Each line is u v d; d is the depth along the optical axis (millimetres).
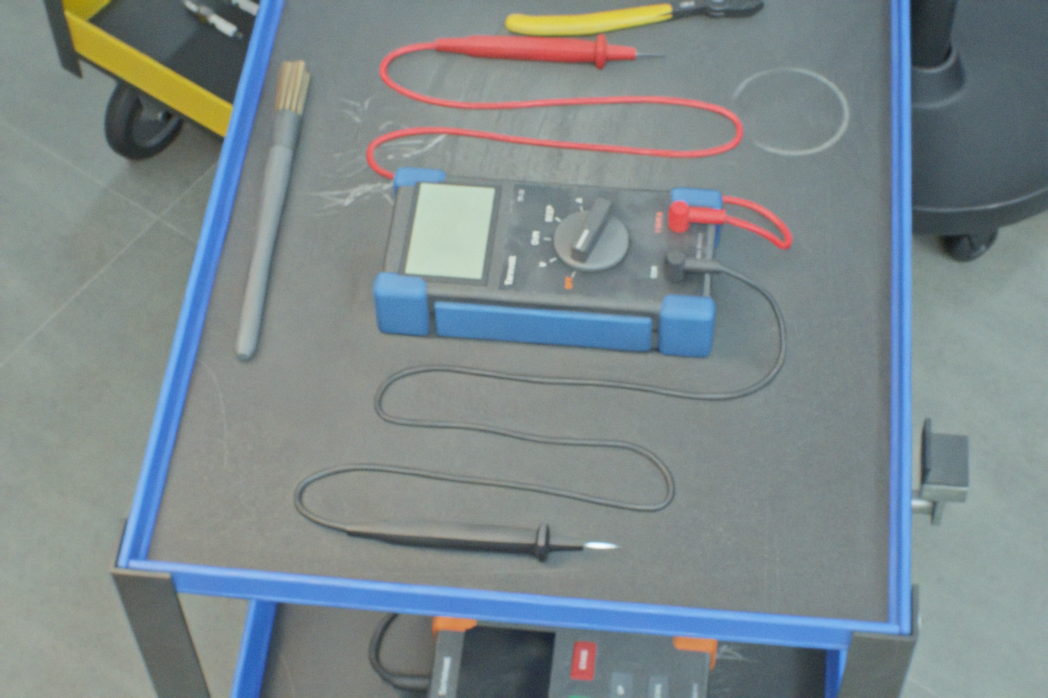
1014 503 2064
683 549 1052
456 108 1228
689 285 1100
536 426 1096
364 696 1378
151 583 1030
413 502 1070
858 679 1037
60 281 2240
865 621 1026
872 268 1155
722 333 1130
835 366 1117
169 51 2163
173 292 2229
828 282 1150
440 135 1216
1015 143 2199
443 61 1250
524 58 1245
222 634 1988
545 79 1241
